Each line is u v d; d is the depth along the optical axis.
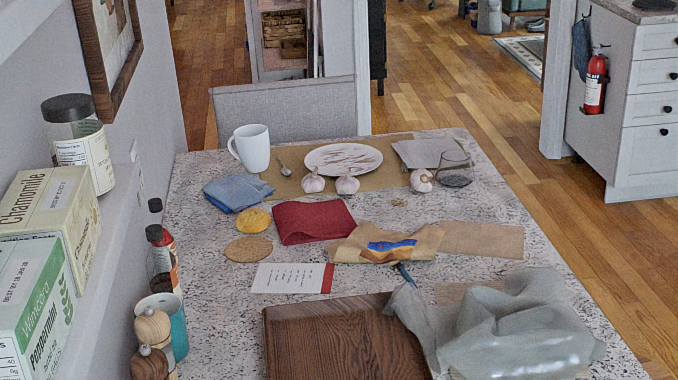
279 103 2.245
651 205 3.462
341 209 1.644
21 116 0.785
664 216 3.365
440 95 4.931
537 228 1.541
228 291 1.386
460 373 1.151
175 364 1.105
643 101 3.208
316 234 1.542
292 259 1.476
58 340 0.581
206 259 1.491
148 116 1.612
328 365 1.180
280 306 1.285
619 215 3.392
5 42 0.494
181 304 1.191
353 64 3.599
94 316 0.651
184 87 5.324
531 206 3.506
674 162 3.381
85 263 0.681
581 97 3.649
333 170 1.819
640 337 2.615
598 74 3.310
